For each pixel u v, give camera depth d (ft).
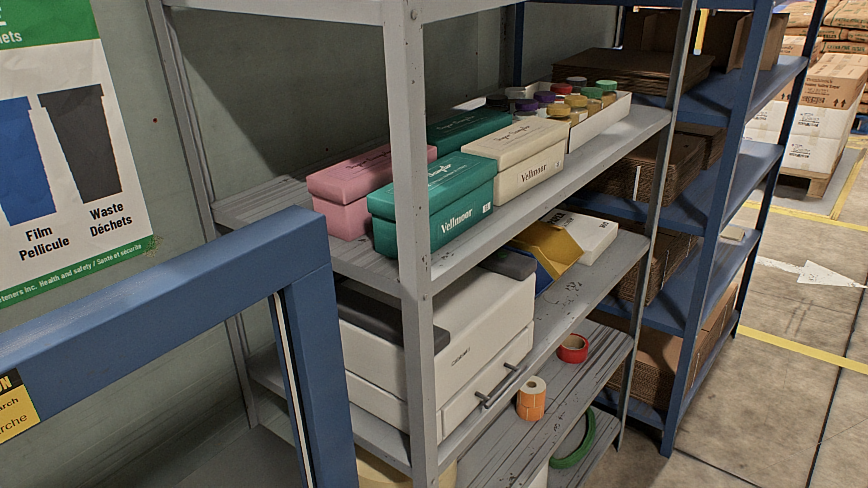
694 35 7.503
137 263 3.800
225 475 4.117
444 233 3.286
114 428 3.998
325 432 3.353
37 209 3.265
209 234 3.988
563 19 7.345
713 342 8.285
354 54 4.772
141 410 4.121
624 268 5.587
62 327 2.124
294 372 3.141
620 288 7.065
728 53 7.039
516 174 3.793
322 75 4.570
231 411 4.774
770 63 6.838
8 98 3.029
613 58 6.773
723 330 8.771
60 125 3.242
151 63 3.532
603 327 6.853
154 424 4.236
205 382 4.487
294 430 3.450
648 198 6.473
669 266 7.333
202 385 4.473
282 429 5.313
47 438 3.664
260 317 4.741
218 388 4.603
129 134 3.541
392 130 2.572
